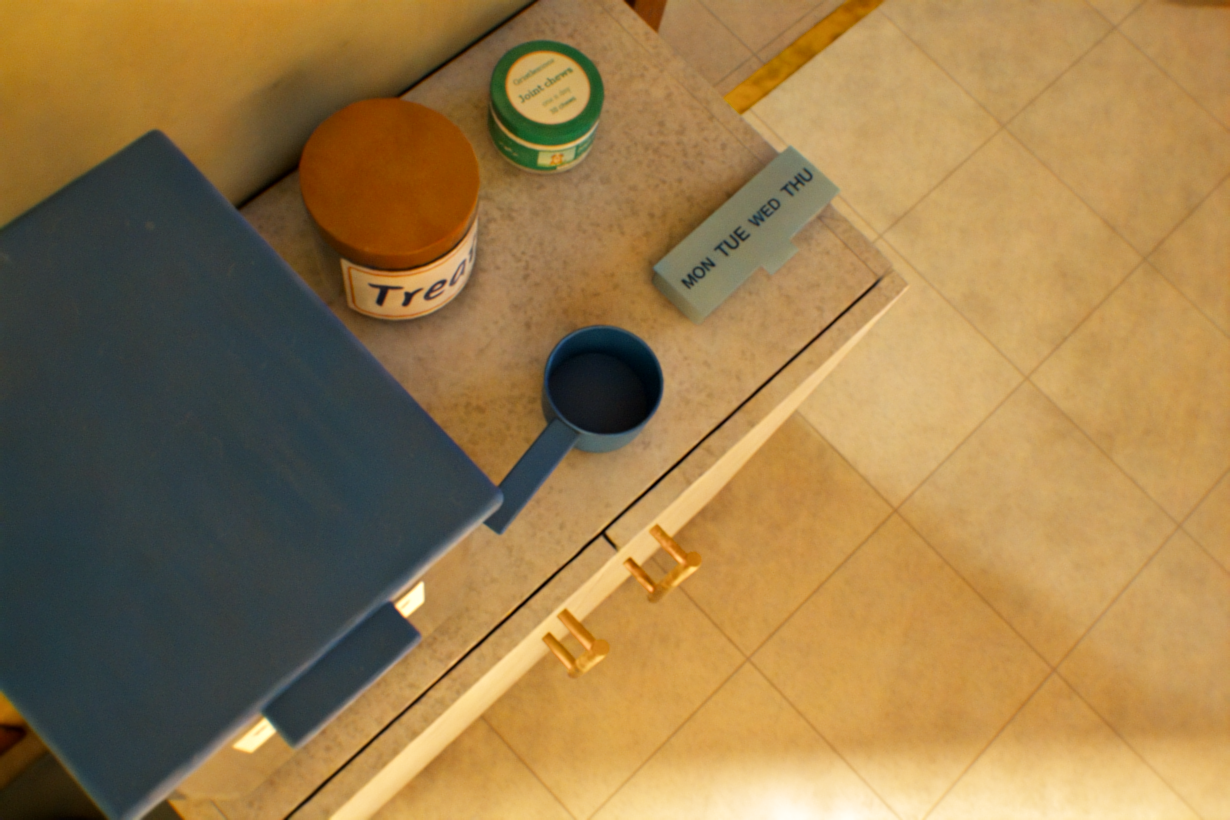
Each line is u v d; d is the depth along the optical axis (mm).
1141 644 1678
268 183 853
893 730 1588
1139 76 1986
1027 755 1605
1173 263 1882
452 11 856
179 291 539
